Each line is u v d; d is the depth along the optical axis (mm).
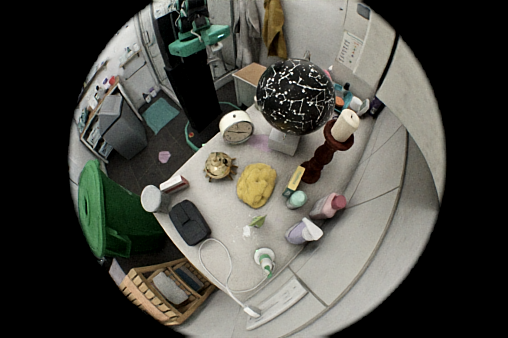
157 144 1520
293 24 882
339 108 594
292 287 212
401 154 200
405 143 196
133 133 1227
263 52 1386
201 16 264
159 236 1030
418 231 62
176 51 535
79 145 681
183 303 521
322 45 899
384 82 56
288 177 488
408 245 67
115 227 496
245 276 362
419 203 89
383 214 165
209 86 1040
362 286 90
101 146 1276
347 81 637
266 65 1522
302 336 58
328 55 942
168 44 531
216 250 395
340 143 282
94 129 939
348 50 486
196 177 487
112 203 541
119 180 1327
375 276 85
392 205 153
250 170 472
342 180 482
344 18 333
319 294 142
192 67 795
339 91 622
